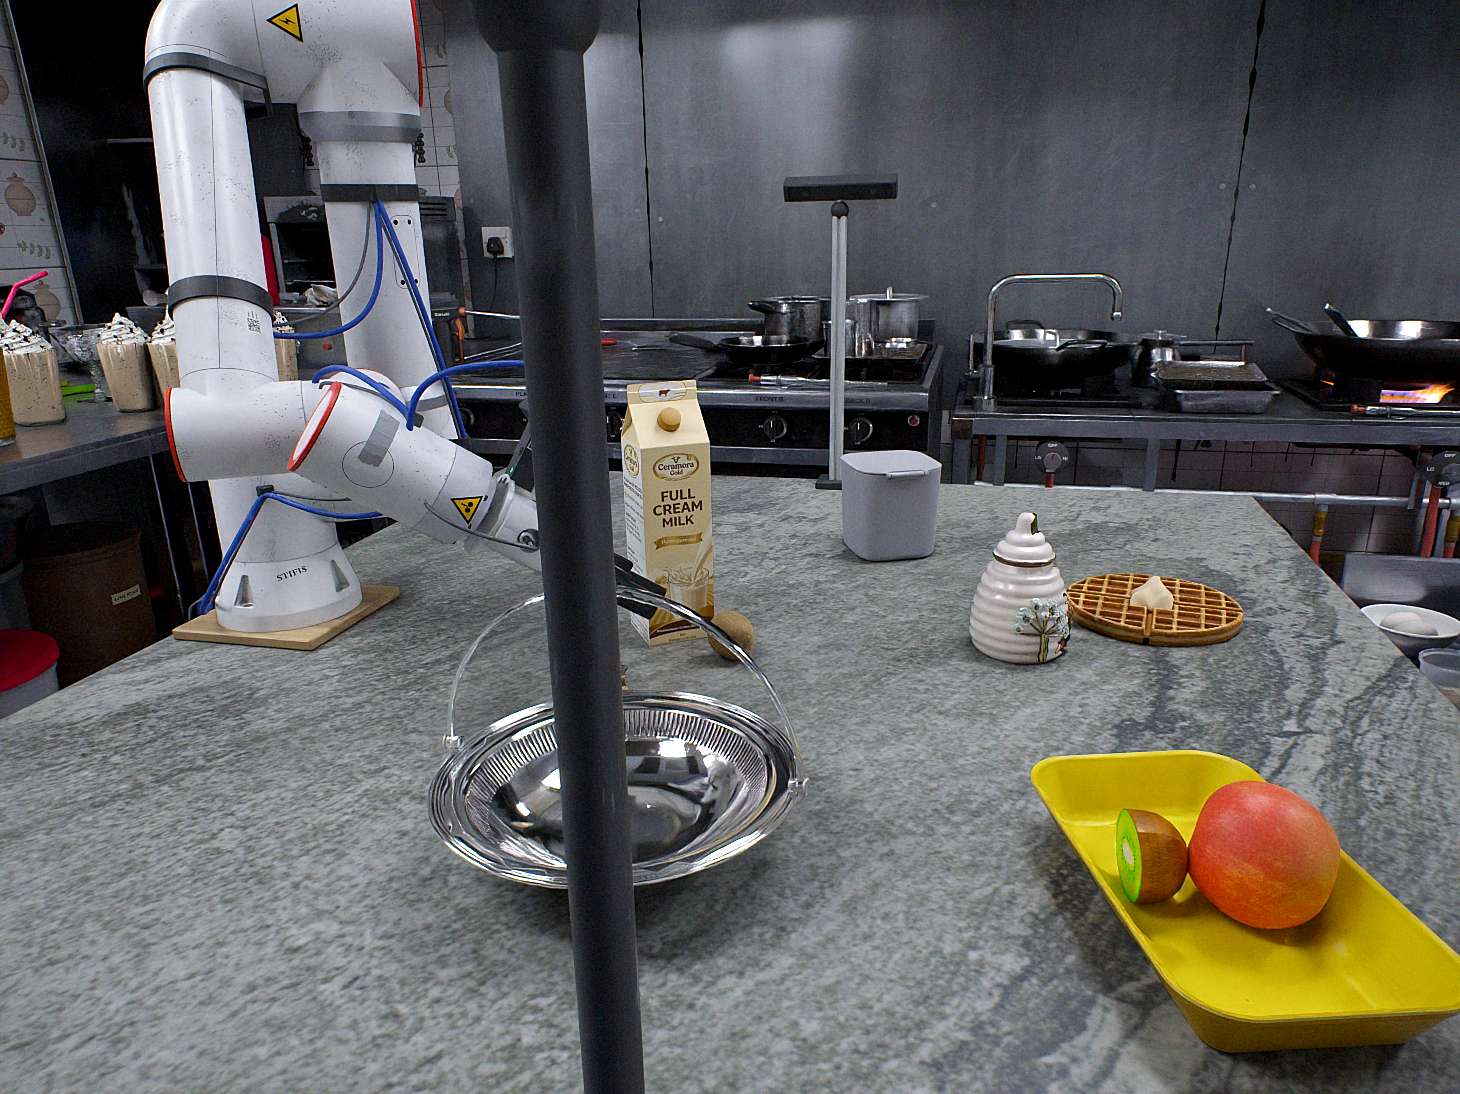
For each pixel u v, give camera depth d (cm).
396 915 63.2
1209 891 59.2
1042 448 224.8
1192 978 56.3
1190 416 220.8
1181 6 247.6
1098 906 62.8
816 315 259.0
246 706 91.8
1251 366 240.8
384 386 87.7
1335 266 256.7
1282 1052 51.8
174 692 95.0
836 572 123.9
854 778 77.6
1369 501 218.3
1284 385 250.8
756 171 282.7
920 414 206.6
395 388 91.3
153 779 79.9
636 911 63.1
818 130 275.5
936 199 274.0
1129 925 54.7
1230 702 88.7
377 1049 53.0
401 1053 52.7
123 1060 52.9
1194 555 127.4
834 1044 52.6
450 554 133.9
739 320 286.1
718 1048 52.5
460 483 80.7
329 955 59.9
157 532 243.2
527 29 20.1
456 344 268.3
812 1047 52.4
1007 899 63.5
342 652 103.2
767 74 274.2
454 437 109.1
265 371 85.8
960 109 265.8
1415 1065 51.0
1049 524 141.7
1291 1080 50.1
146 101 298.9
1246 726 84.5
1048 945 59.5
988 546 132.6
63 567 223.1
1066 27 254.5
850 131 273.7
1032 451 288.9
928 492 124.8
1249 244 259.7
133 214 296.2
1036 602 94.8
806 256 286.6
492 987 57.1
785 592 117.4
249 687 95.6
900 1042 52.7
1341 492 273.1
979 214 272.5
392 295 102.6
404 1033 54.0
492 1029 54.1
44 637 176.1
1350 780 76.3
